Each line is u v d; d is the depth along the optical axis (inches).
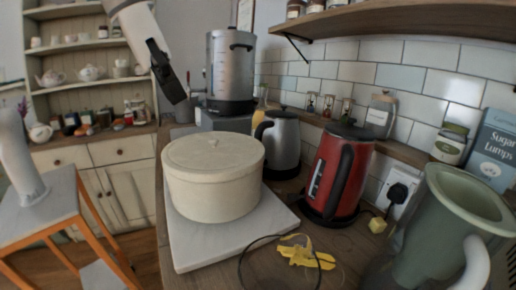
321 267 10.44
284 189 20.04
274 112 20.85
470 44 8.90
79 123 36.87
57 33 26.20
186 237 11.51
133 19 6.52
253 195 14.54
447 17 7.69
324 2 18.18
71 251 31.82
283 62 33.26
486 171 8.19
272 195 17.27
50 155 25.68
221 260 11.08
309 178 16.13
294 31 22.19
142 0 7.12
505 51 6.28
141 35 7.12
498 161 7.31
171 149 14.23
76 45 27.30
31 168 11.45
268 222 13.81
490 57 7.57
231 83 28.68
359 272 10.16
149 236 45.56
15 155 9.35
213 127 29.07
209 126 31.04
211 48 26.76
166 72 8.74
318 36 23.19
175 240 11.08
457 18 7.15
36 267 22.14
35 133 22.74
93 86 38.44
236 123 31.14
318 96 27.43
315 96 27.90
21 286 6.42
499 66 7.10
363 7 11.59
